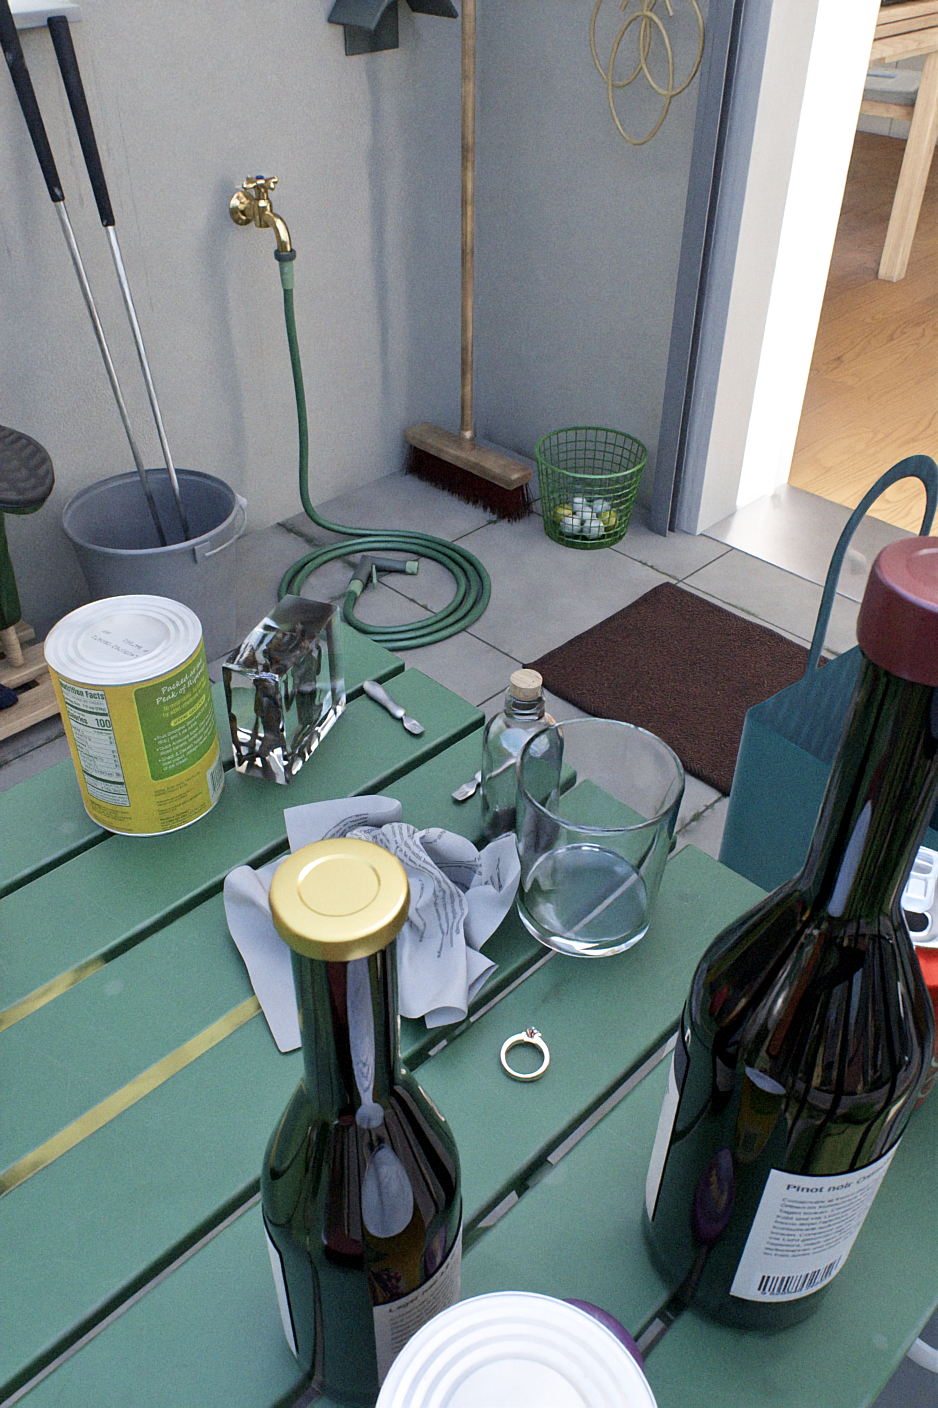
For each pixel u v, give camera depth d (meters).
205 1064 0.503
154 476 1.960
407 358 2.382
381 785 0.651
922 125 3.238
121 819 0.602
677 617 2.051
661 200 2.031
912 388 2.867
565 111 2.093
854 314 3.275
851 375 2.930
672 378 2.105
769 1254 0.379
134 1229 0.446
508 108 2.180
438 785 0.643
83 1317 0.421
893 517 2.354
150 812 0.599
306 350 2.187
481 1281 0.432
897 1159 0.473
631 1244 0.444
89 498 1.906
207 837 0.610
